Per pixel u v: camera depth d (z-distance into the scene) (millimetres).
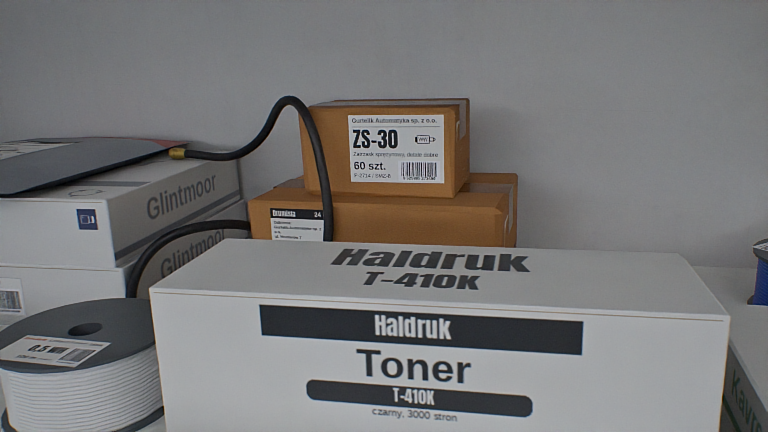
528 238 838
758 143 748
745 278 732
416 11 801
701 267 771
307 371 402
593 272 412
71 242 629
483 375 379
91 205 614
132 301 557
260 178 905
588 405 370
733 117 748
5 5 933
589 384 367
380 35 819
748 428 416
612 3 748
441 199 663
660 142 772
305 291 396
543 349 367
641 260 431
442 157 652
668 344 352
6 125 982
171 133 921
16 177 637
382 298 381
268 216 684
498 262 437
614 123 779
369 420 402
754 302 646
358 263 444
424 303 375
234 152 783
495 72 797
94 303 555
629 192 795
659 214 793
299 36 843
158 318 415
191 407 427
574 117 788
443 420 391
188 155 814
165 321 415
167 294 410
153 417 486
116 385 465
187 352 417
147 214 678
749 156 754
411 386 390
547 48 776
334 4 823
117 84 922
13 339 490
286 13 840
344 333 391
